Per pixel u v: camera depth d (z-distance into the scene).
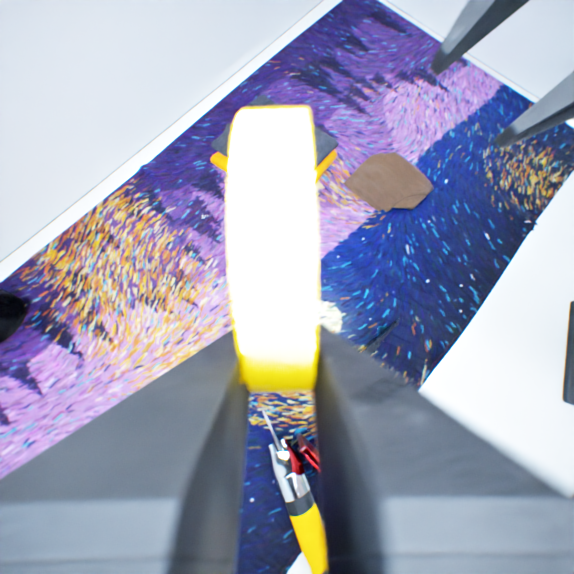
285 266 0.076
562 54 0.593
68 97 0.438
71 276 0.518
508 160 0.619
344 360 0.081
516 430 0.485
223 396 0.061
